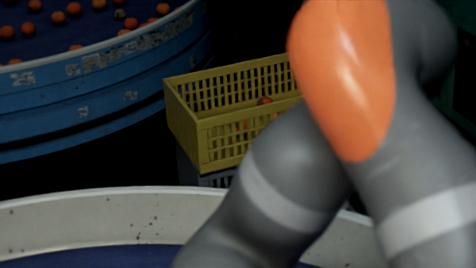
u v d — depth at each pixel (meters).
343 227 1.734
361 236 1.711
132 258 1.854
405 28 0.803
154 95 3.104
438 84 0.879
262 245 1.005
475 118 1.907
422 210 0.749
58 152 3.828
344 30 0.776
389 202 0.772
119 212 1.900
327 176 0.903
